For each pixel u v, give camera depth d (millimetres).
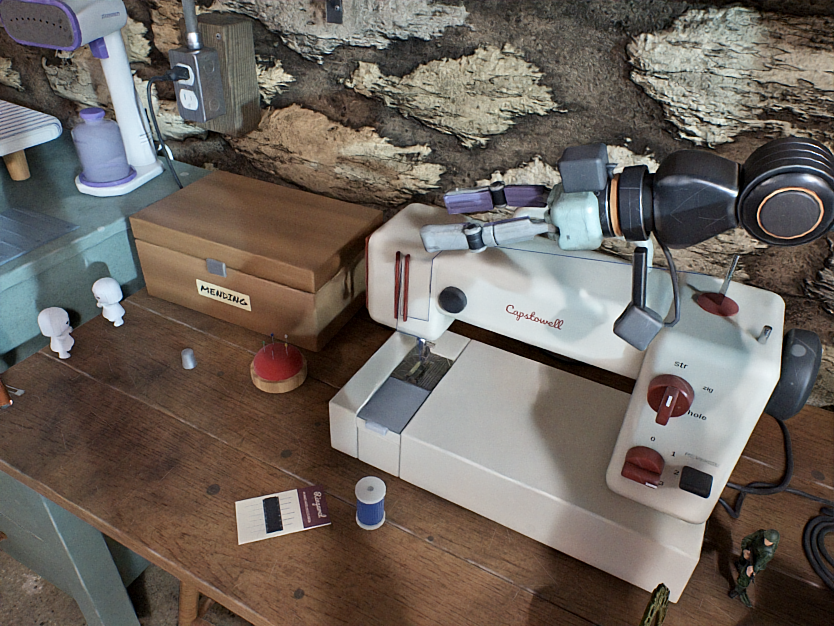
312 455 700
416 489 668
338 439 689
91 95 1225
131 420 731
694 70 714
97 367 803
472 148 921
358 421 655
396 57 903
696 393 481
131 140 1039
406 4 838
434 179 965
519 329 553
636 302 401
